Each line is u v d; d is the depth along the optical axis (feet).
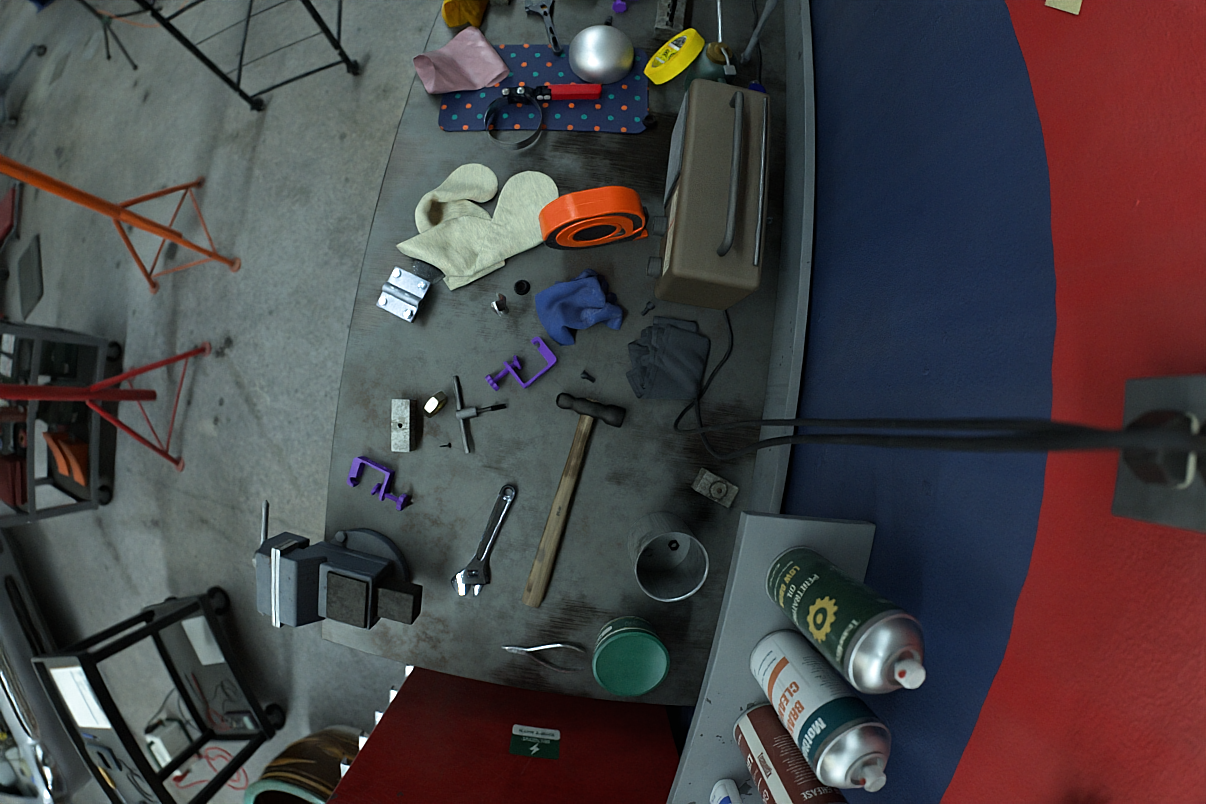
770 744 1.196
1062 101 0.720
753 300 2.475
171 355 5.403
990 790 0.604
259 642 5.223
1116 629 0.482
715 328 2.467
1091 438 0.377
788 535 1.446
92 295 5.443
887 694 1.125
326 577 2.036
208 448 5.347
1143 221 0.535
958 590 0.987
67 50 5.734
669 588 2.158
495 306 2.222
